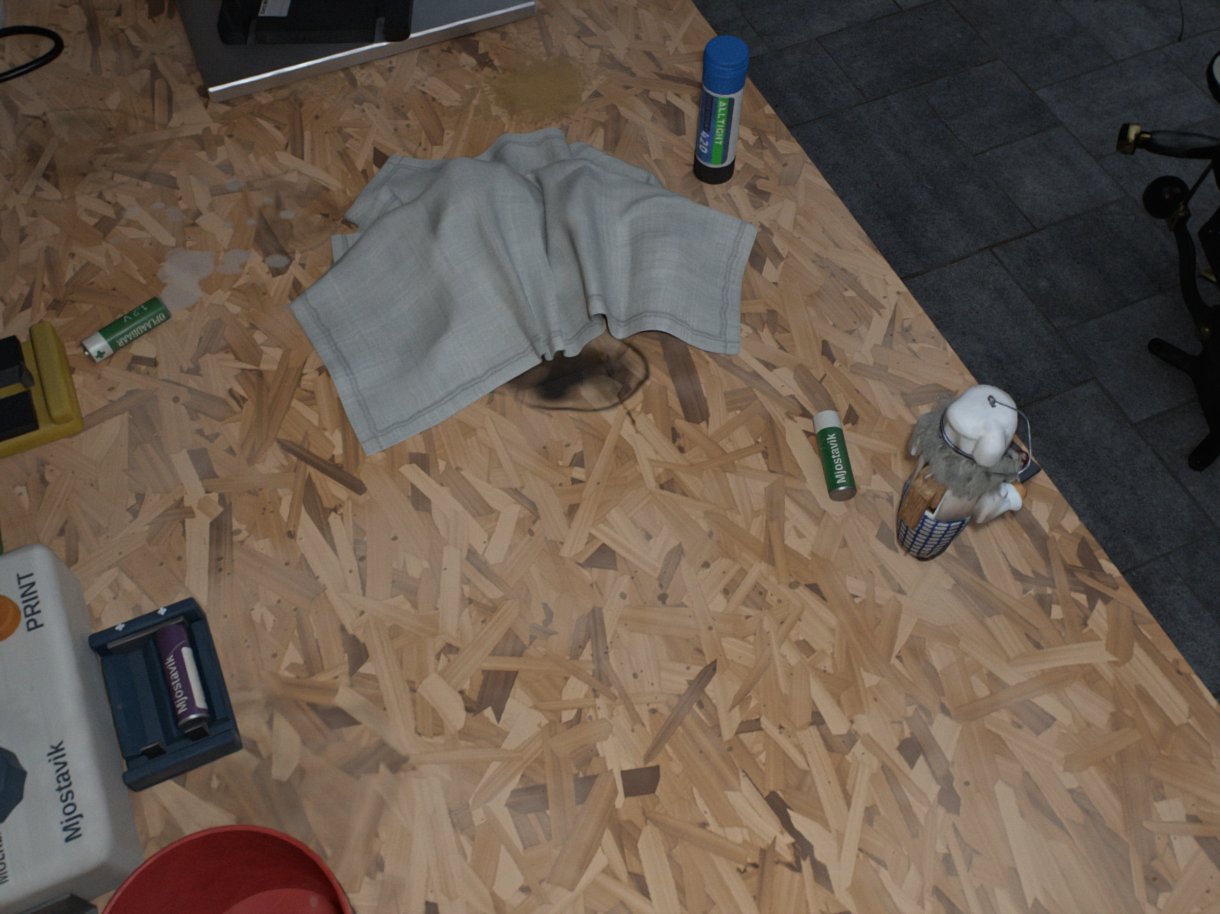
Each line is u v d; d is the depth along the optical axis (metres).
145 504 0.596
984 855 0.505
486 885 0.497
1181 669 0.550
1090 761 0.527
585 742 0.531
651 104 0.754
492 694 0.542
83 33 0.789
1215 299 1.901
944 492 0.507
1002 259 1.945
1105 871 0.501
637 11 0.803
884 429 0.621
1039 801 0.517
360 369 0.635
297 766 0.524
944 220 1.991
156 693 0.533
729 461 0.610
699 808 0.515
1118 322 1.875
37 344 0.620
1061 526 0.591
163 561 0.578
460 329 0.634
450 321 0.635
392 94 0.758
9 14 0.799
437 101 0.755
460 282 0.637
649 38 0.788
